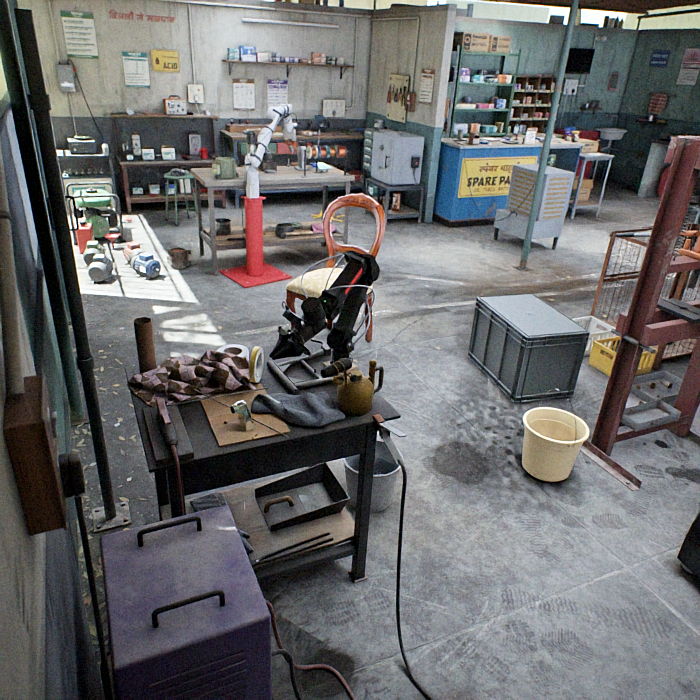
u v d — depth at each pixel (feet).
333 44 23.899
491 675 6.200
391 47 23.053
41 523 2.891
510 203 20.512
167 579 4.418
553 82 28.784
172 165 21.796
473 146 20.879
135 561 4.556
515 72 26.471
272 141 22.741
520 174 19.839
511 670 6.262
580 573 7.487
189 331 13.193
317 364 6.981
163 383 6.227
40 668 2.650
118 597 4.259
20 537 2.639
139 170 22.956
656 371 12.532
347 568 7.368
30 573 2.758
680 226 7.913
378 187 23.441
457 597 7.058
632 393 11.635
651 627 6.833
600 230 22.881
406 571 7.371
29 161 8.007
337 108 24.909
